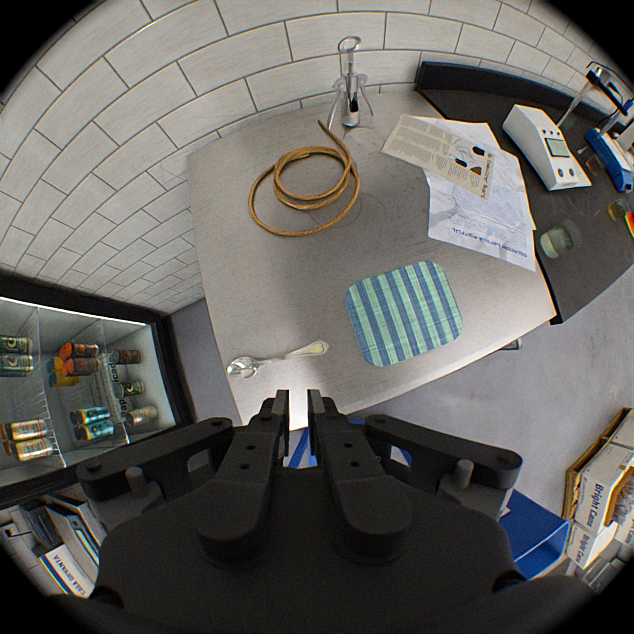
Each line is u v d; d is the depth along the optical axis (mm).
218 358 1257
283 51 257
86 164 283
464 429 1089
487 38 196
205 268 349
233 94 323
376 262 326
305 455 1152
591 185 302
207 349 1269
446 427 1102
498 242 312
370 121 362
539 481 959
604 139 238
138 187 435
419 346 305
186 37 160
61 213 337
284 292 332
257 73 292
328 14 186
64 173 257
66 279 552
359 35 240
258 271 339
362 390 307
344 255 331
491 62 269
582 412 978
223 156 379
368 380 307
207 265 349
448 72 307
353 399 306
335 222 332
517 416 1057
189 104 302
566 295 288
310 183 351
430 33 223
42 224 312
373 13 186
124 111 236
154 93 239
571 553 564
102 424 675
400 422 82
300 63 293
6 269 297
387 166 344
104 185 365
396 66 324
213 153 383
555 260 298
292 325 325
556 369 1056
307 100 394
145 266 766
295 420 309
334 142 360
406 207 332
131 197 451
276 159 365
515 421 1055
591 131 269
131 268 730
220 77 272
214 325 336
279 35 218
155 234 635
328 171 352
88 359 705
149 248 683
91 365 709
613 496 426
